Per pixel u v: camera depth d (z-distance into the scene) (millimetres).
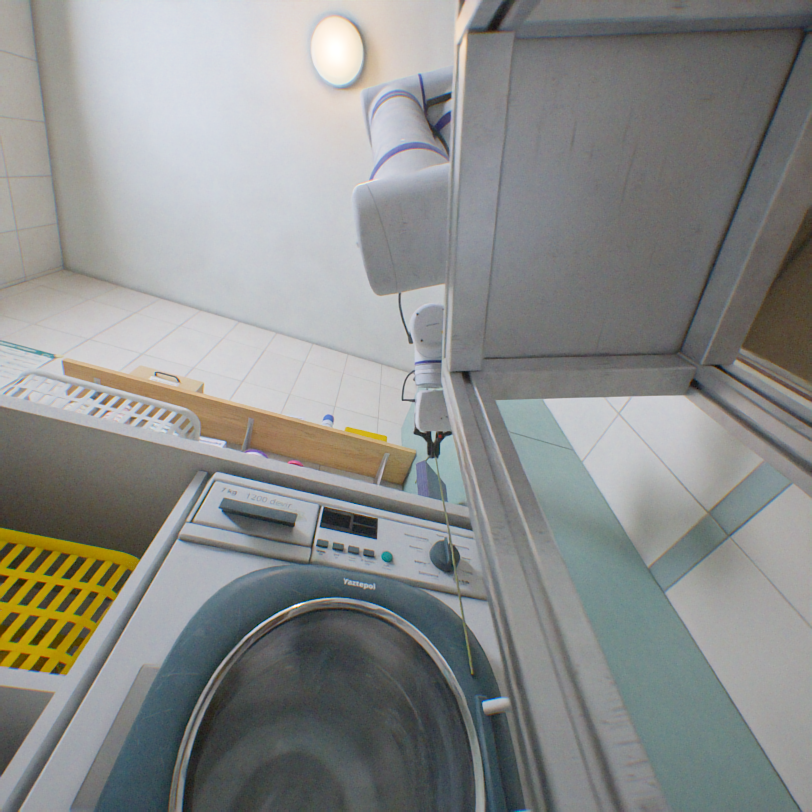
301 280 2443
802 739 616
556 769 144
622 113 330
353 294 2491
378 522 770
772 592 704
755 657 703
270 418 1578
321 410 2058
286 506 729
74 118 2002
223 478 740
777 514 728
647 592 879
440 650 561
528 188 359
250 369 2160
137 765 373
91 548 673
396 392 2489
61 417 720
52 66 1893
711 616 791
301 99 1963
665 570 912
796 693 637
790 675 650
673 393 433
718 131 337
